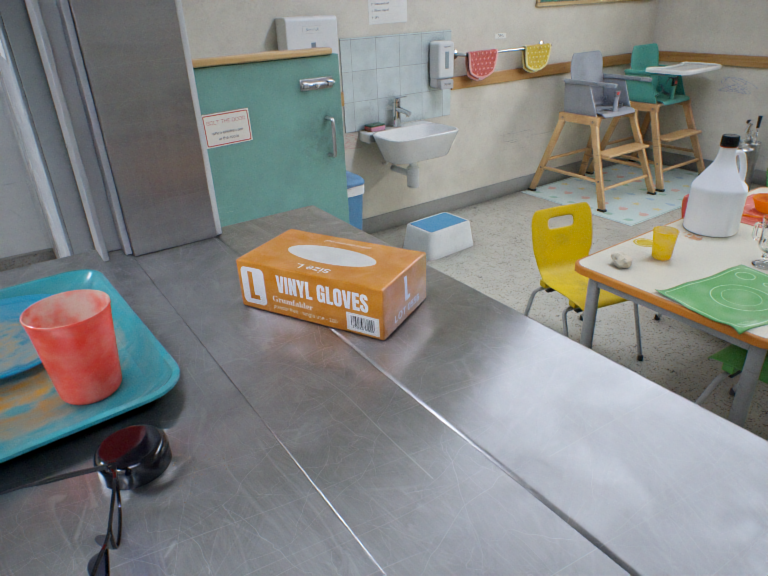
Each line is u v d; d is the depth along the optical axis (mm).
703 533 393
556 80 3834
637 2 4022
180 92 811
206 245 887
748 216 2043
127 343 628
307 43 2655
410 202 3483
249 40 2604
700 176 1898
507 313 669
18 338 643
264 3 2585
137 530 412
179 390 558
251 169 2073
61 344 493
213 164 1982
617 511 412
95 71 743
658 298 1548
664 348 2220
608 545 388
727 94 3956
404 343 620
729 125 4002
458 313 673
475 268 2916
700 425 489
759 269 1678
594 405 517
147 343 607
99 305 548
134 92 778
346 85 2953
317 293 641
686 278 1643
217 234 920
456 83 3344
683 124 4261
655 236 1731
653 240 1747
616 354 2195
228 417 520
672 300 1532
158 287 762
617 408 513
